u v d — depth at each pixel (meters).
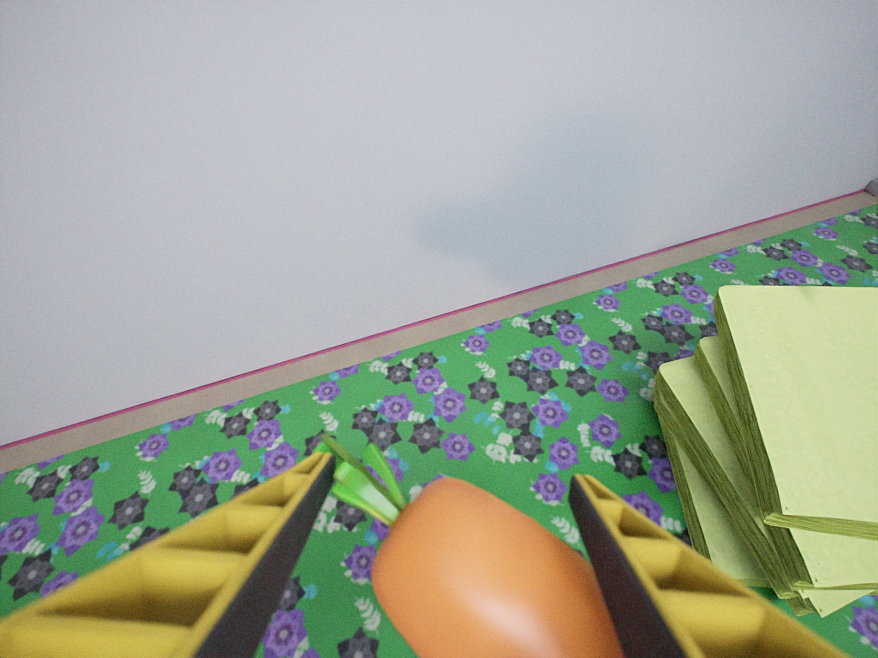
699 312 0.476
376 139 0.308
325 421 0.408
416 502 0.100
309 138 0.291
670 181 0.452
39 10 0.204
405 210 0.363
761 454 0.247
